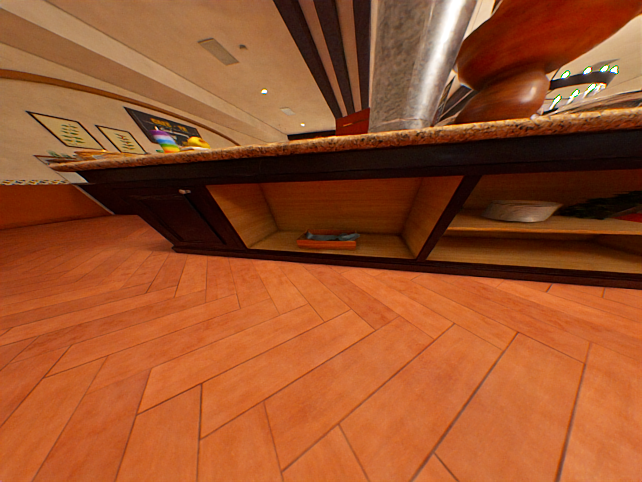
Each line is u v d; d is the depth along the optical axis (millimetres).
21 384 416
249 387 393
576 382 380
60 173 2519
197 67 2987
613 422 318
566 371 402
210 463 287
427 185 785
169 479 273
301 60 2908
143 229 1920
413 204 969
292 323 567
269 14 2095
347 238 998
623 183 724
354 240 970
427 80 329
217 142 5031
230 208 865
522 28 290
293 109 4851
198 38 2400
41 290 808
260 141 6967
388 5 284
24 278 926
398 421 329
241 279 840
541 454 284
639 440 295
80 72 2586
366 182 937
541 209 586
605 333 492
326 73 3283
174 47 2540
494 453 287
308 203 1126
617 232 525
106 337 539
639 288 660
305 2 1970
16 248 1428
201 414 349
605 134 353
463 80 417
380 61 337
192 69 3033
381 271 866
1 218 2151
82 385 409
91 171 726
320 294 707
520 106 369
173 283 827
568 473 265
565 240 982
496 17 293
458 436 307
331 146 438
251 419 339
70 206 2647
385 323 553
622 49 2925
